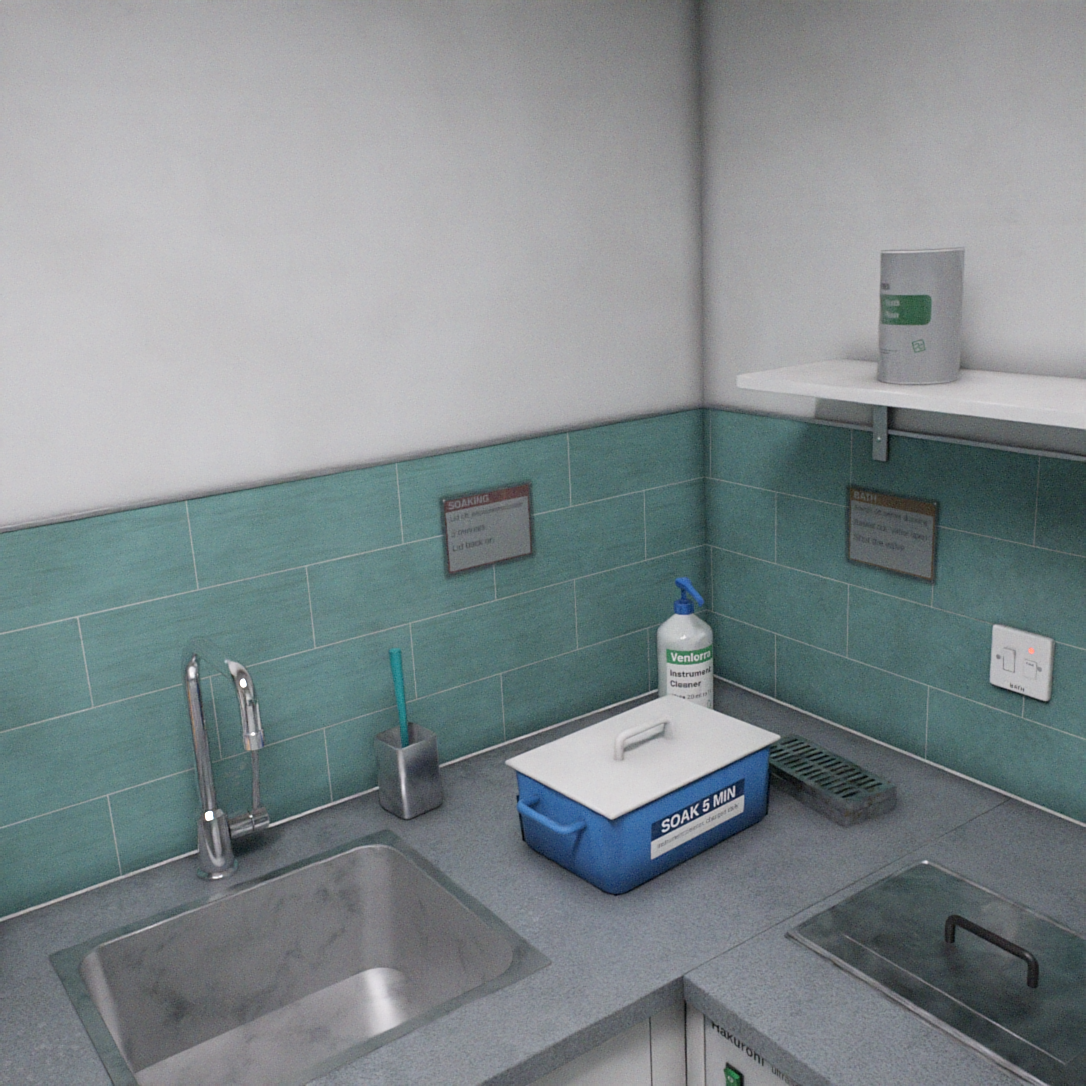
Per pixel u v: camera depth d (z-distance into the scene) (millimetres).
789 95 1679
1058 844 1472
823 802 1564
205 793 1471
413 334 1610
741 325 1848
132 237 1369
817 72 1631
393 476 1626
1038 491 1472
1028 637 1515
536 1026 1189
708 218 1861
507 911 1390
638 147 1773
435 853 1526
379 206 1544
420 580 1685
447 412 1666
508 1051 1155
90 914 1428
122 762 1477
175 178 1384
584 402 1807
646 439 1886
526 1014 1208
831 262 1677
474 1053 1155
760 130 1736
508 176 1650
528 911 1388
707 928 1337
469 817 1614
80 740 1440
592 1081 1236
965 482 1557
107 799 1475
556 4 1642
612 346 1818
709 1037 1274
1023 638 1521
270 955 1494
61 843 1451
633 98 1750
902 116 1533
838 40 1592
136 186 1360
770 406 1831
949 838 1498
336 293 1532
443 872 1480
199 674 1437
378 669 1673
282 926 1499
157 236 1385
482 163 1621
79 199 1327
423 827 1594
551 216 1705
